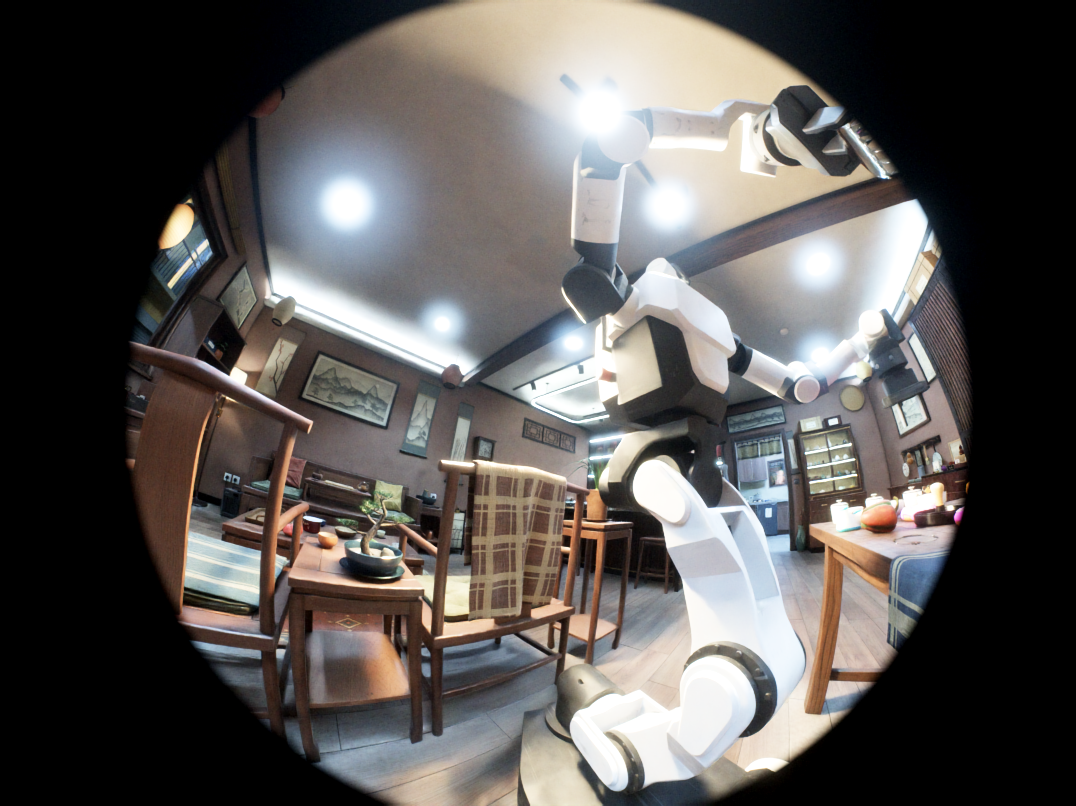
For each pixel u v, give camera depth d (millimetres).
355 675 352
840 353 381
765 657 145
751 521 308
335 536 589
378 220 1443
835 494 2142
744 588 213
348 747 193
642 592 1968
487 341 3135
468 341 3151
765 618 184
